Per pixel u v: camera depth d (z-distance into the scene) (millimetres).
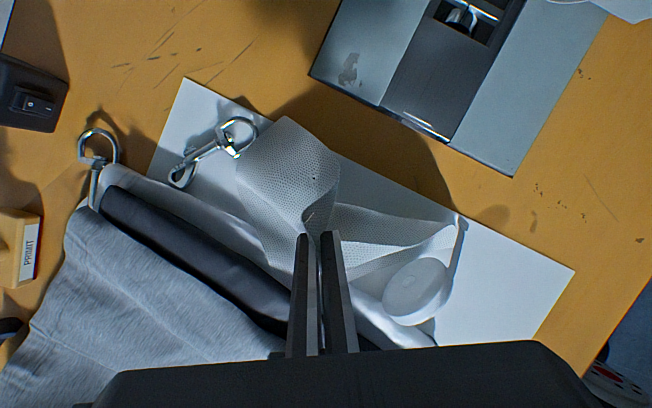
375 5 172
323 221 123
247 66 181
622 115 180
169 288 167
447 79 177
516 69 175
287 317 177
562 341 203
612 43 174
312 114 185
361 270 192
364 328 188
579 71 177
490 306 199
